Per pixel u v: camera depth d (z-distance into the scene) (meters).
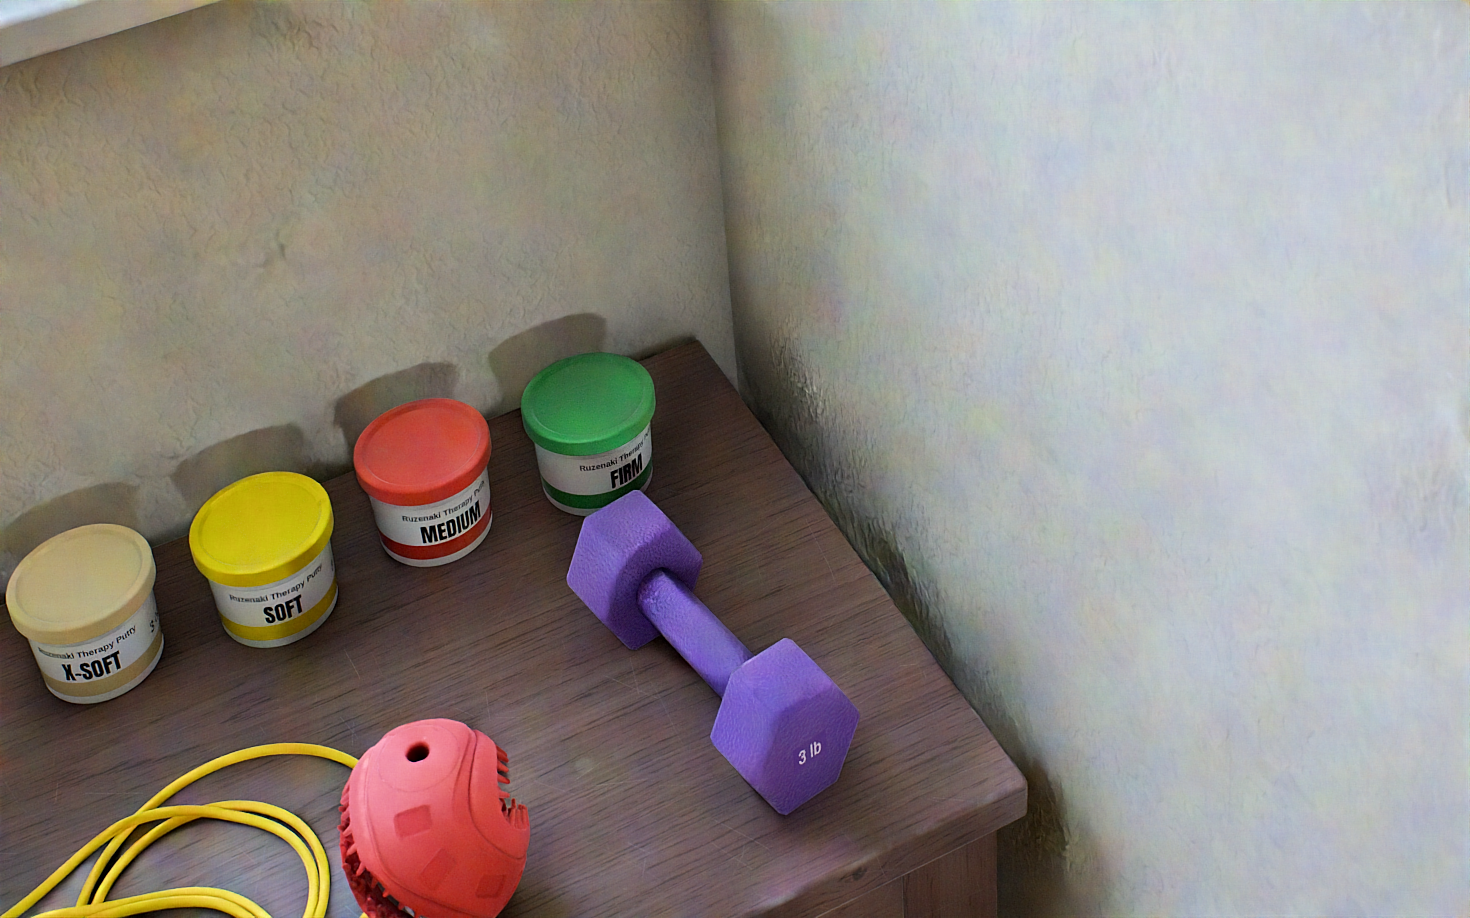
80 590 1.076
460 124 1.164
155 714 1.078
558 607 1.113
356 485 1.208
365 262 1.177
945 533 1.082
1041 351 0.920
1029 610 1.010
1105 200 0.830
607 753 1.028
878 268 1.068
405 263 1.189
